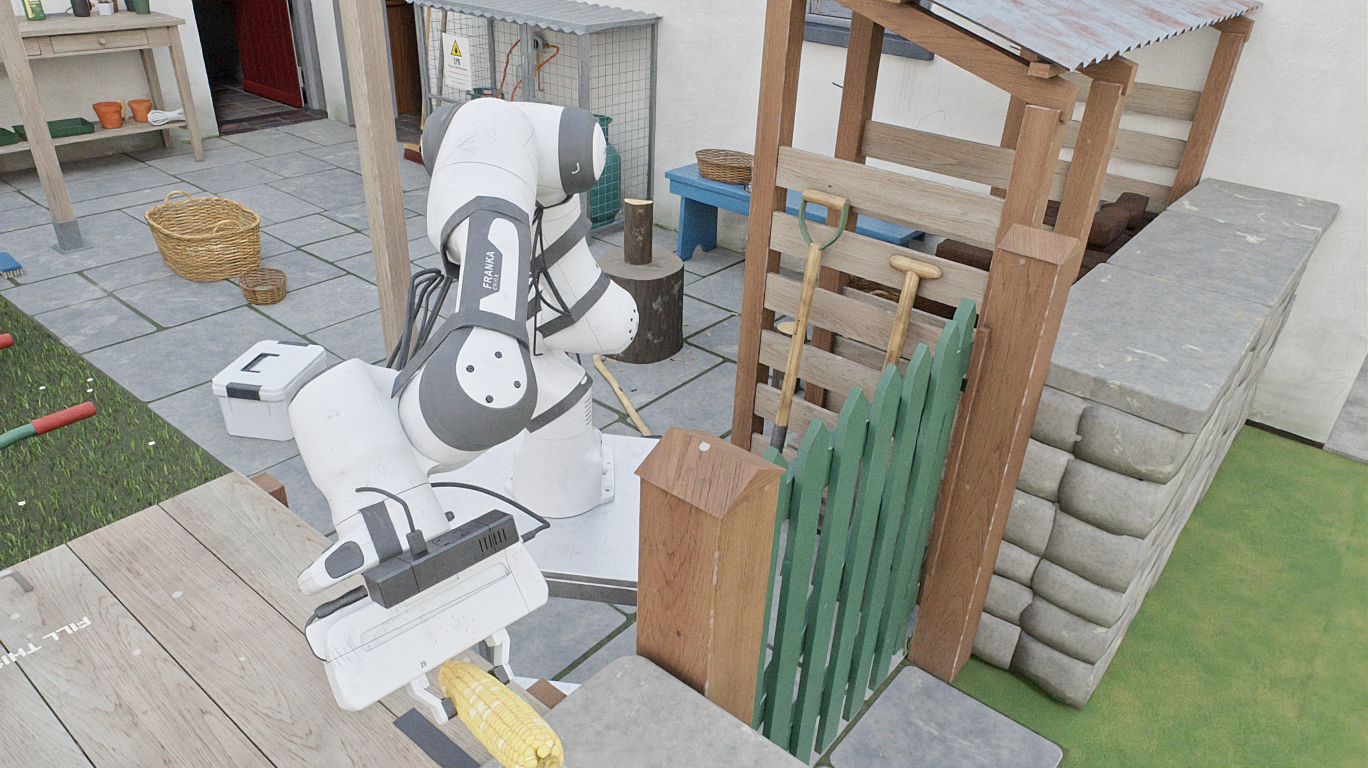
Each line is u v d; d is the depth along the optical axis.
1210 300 2.284
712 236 4.794
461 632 0.798
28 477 2.837
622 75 4.904
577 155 1.050
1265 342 2.820
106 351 3.563
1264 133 3.158
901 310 2.164
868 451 1.605
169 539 1.357
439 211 0.910
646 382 3.544
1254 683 2.362
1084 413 1.935
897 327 2.180
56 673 1.128
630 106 4.946
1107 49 1.941
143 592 1.258
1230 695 2.323
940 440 1.944
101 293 4.023
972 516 2.054
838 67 4.087
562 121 1.049
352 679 0.740
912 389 1.642
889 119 4.020
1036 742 2.124
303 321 3.872
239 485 1.481
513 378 0.780
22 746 1.035
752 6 4.251
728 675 1.165
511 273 0.842
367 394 0.798
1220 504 3.060
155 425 3.126
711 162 4.337
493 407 0.764
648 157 4.963
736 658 1.166
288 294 4.103
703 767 1.018
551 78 5.252
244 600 1.253
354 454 0.774
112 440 3.035
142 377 3.401
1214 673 2.387
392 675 0.757
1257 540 2.896
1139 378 1.894
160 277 4.203
